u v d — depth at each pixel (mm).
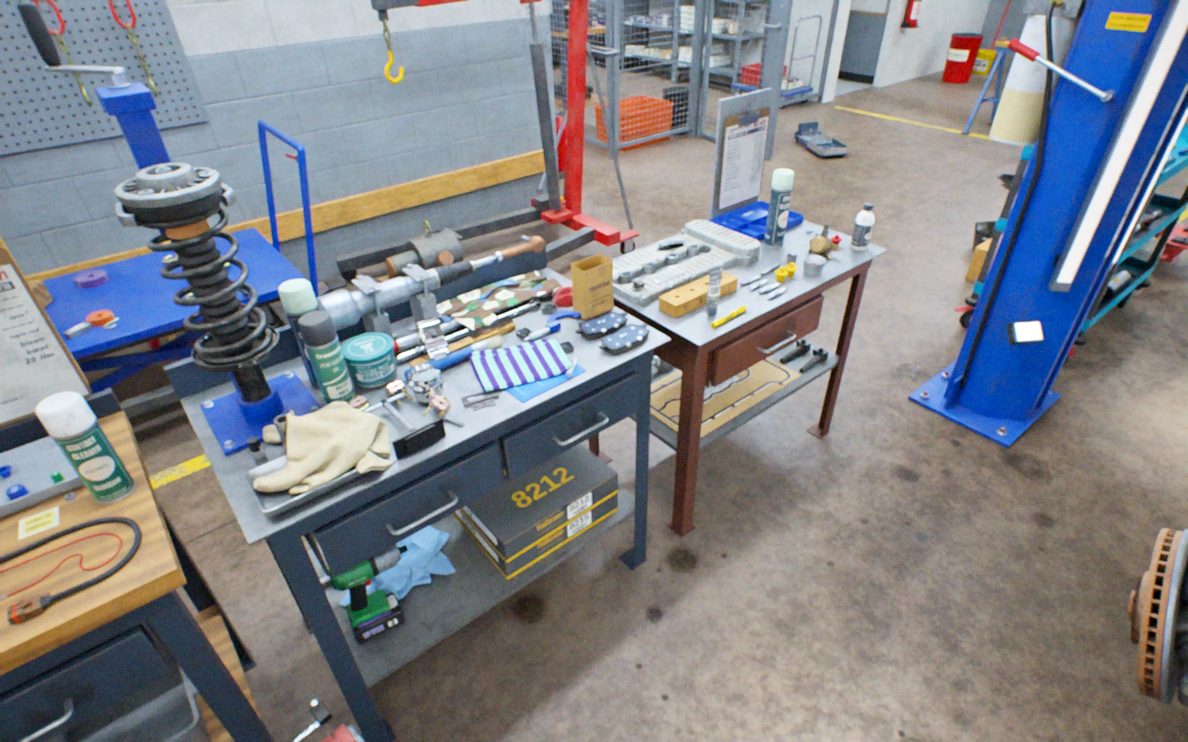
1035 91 2148
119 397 2887
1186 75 1861
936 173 5136
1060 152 2094
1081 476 2389
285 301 1321
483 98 3913
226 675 1233
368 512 1255
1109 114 1961
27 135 2688
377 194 3735
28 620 958
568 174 3890
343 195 3640
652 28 8513
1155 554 1378
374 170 3688
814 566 2082
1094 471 2409
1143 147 1986
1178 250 3710
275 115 3249
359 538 1270
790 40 7072
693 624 1919
